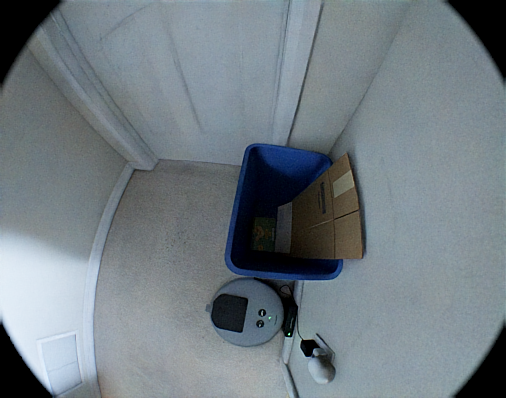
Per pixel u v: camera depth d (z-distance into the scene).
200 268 0.595
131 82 0.313
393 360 0.065
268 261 0.494
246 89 0.374
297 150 0.402
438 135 0.079
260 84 0.352
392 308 0.117
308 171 0.476
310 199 0.466
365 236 0.235
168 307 0.504
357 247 0.226
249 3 0.130
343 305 0.235
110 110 0.379
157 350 0.392
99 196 0.561
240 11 0.150
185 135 0.612
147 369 0.320
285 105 0.327
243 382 0.353
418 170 0.122
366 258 0.216
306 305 0.416
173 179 0.783
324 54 0.184
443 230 0.076
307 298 0.427
